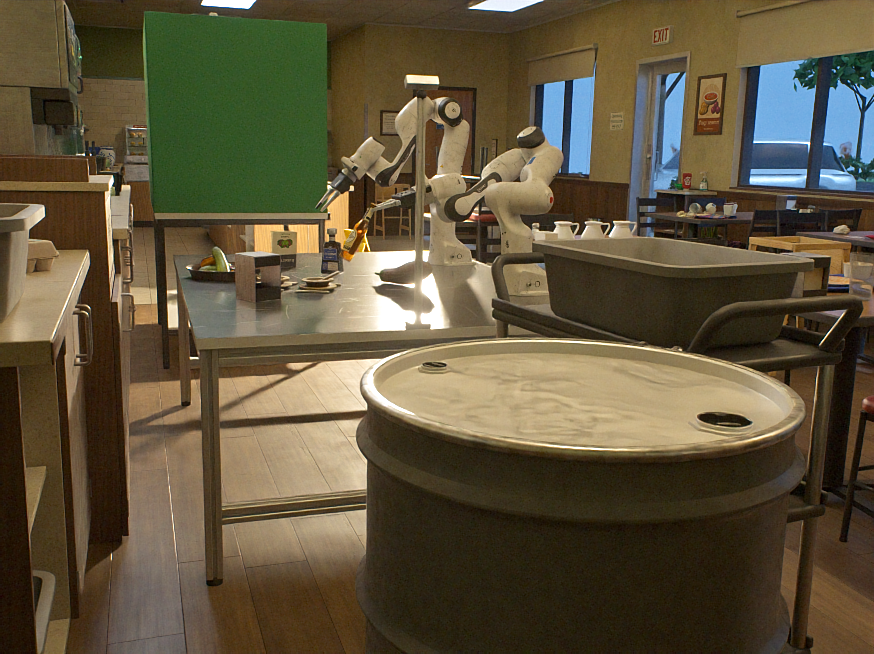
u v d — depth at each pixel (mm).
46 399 1981
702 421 1189
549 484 1044
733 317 1599
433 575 1141
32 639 1464
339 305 2874
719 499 1063
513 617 1088
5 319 1524
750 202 7900
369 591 1294
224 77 4681
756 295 1812
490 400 1305
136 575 2552
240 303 2873
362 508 2584
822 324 6589
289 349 2430
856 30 6664
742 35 7883
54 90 3586
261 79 4739
